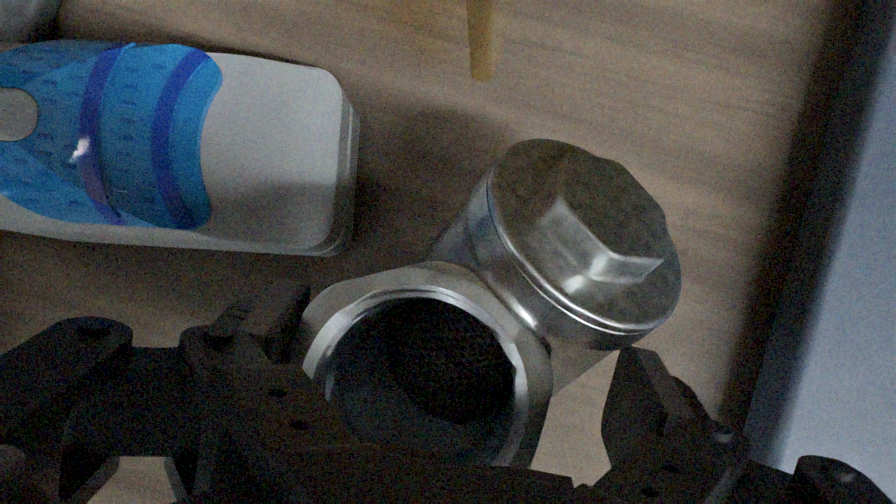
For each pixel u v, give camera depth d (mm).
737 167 259
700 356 256
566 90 262
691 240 258
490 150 262
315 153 228
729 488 127
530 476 119
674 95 261
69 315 265
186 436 136
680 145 260
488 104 263
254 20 268
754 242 257
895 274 225
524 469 120
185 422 135
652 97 261
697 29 262
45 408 109
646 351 179
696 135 260
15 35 257
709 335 256
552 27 264
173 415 134
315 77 229
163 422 134
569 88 262
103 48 205
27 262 267
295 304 164
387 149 264
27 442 106
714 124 260
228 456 118
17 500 97
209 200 216
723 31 261
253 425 103
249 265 264
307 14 267
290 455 93
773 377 238
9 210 211
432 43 265
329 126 229
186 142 211
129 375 131
